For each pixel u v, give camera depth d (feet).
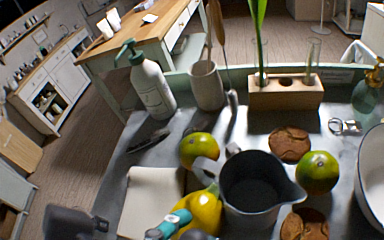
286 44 6.284
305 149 1.052
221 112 1.472
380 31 1.434
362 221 0.678
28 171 5.265
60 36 7.060
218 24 0.864
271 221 0.770
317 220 0.768
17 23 4.670
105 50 3.250
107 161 4.883
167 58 3.344
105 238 1.024
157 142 1.447
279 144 1.124
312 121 1.190
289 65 1.310
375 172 0.800
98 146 5.371
